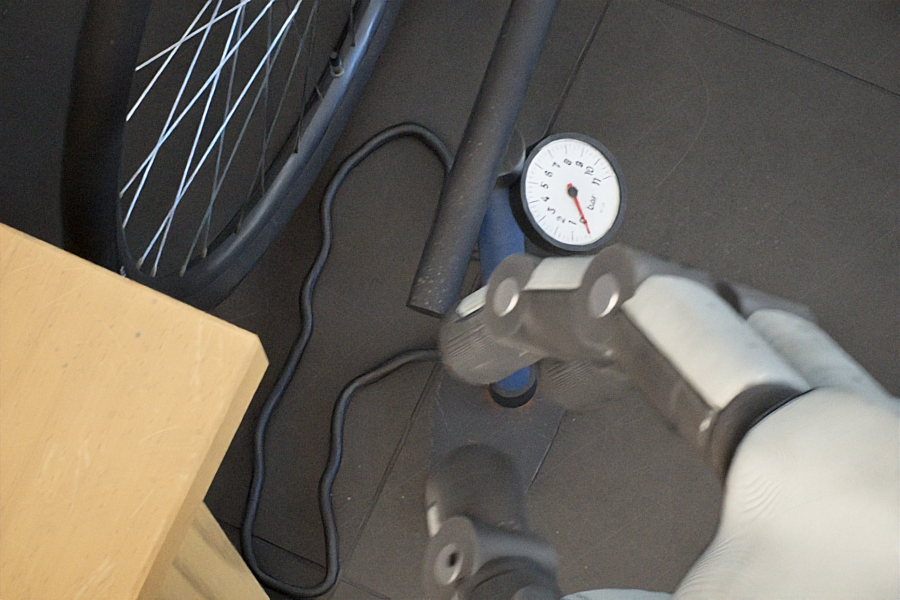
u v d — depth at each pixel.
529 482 1.946
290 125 2.069
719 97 2.059
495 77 1.397
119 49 1.441
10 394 1.063
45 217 2.053
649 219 2.027
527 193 1.460
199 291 1.841
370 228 2.036
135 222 2.048
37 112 2.085
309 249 2.033
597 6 2.091
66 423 1.058
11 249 1.085
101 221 1.533
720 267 2.011
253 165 2.059
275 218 1.967
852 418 0.430
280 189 1.970
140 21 1.441
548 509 1.952
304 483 1.969
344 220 2.039
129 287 1.076
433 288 1.367
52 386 1.063
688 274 0.502
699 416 0.458
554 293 0.517
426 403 1.985
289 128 2.068
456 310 0.556
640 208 2.030
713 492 1.950
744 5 2.086
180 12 2.109
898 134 2.041
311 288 2.014
